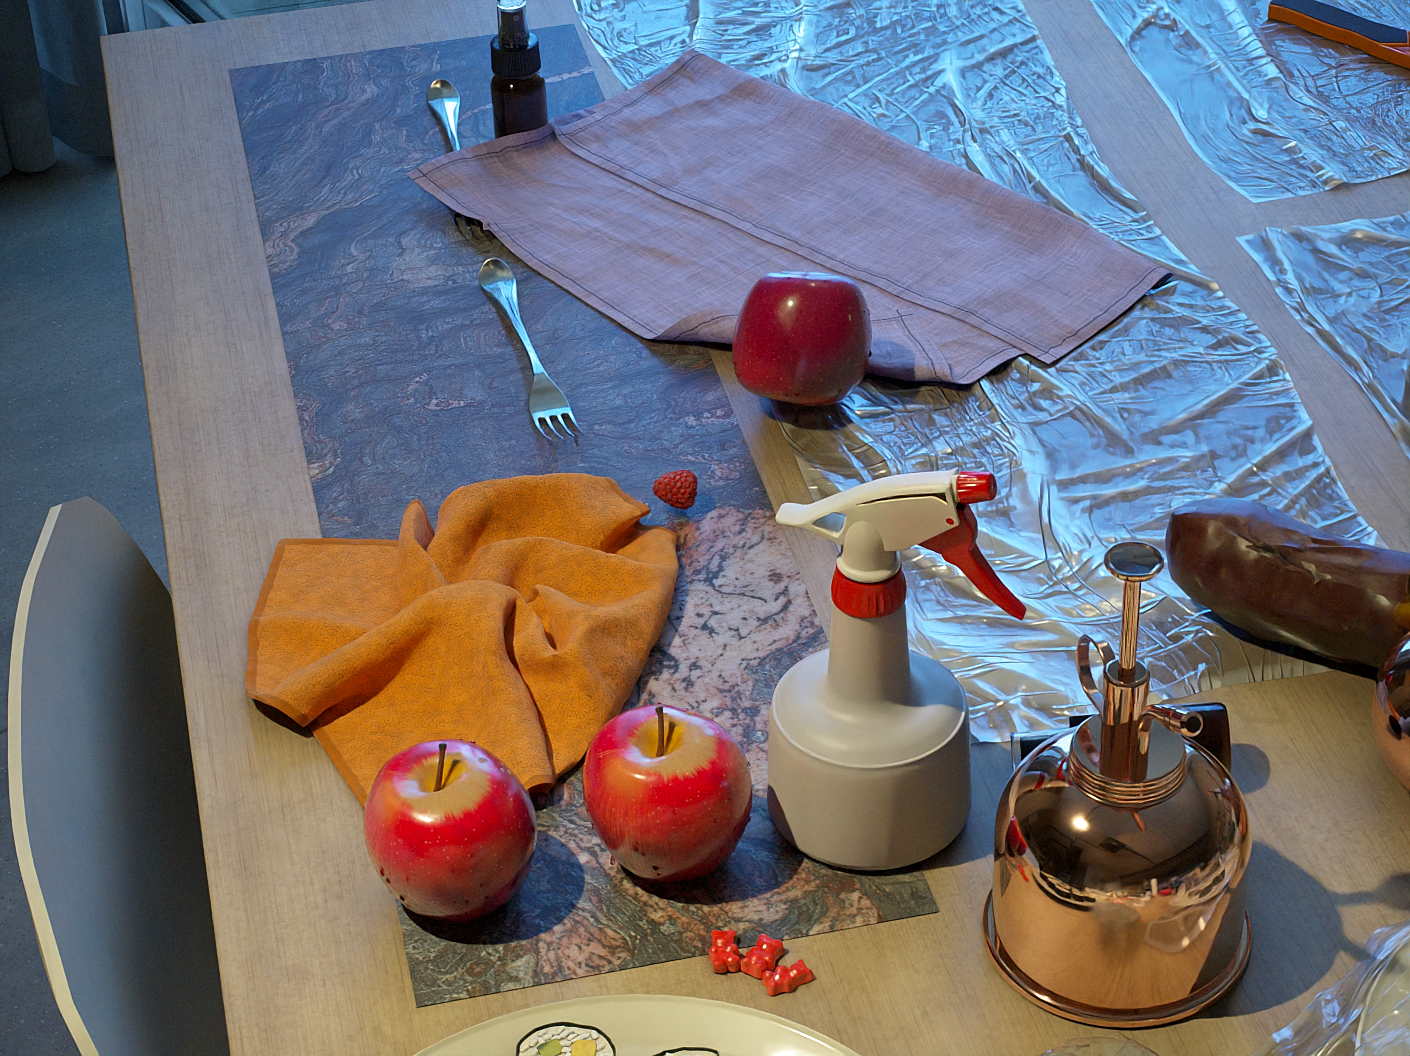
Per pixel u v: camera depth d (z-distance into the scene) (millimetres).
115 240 3317
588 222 1828
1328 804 1386
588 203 1846
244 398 1689
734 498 1594
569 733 1432
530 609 1490
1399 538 1547
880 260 1777
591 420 1658
